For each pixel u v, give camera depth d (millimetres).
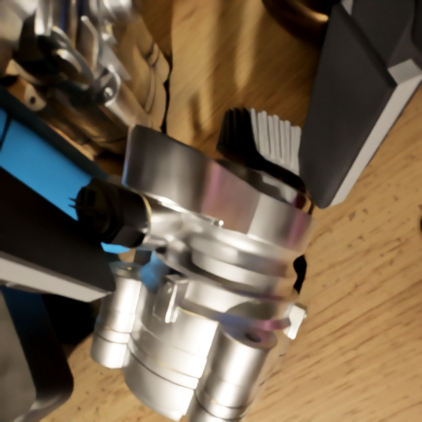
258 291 83
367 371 133
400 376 129
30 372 128
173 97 196
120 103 153
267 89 172
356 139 53
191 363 80
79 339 194
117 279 85
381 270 137
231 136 81
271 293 87
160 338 80
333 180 66
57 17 117
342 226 146
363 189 146
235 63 182
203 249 79
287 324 94
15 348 133
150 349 84
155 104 180
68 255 56
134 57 160
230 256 79
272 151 78
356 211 145
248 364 70
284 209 76
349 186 68
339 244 145
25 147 107
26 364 129
